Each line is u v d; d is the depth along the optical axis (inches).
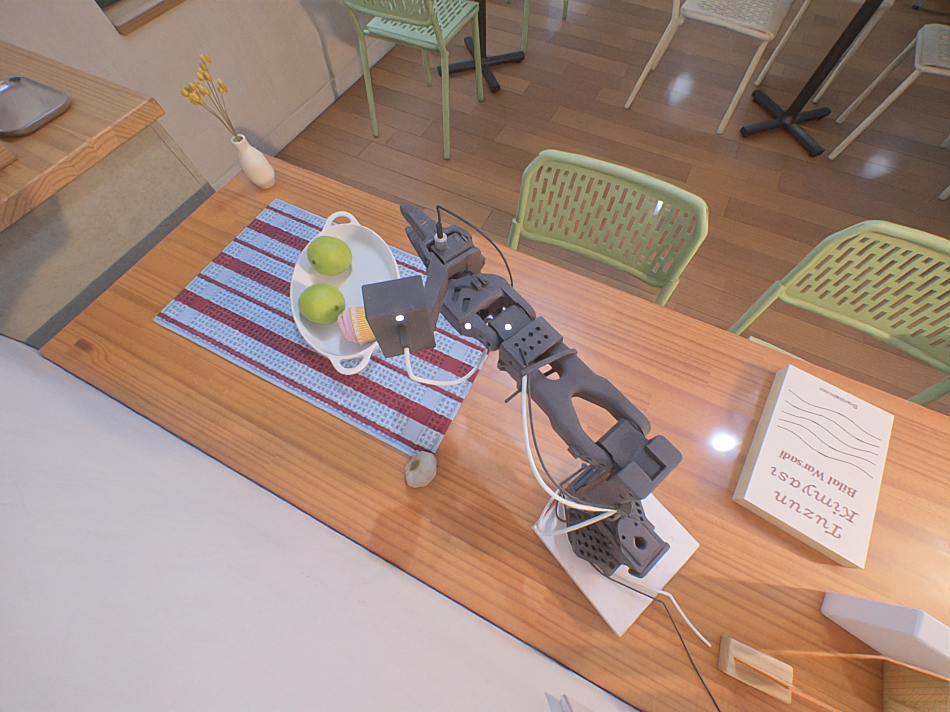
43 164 22.41
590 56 90.16
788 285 33.85
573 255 64.38
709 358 23.64
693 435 21.56
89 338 24.07
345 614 10.50
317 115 79.79
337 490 20.21
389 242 27.54
